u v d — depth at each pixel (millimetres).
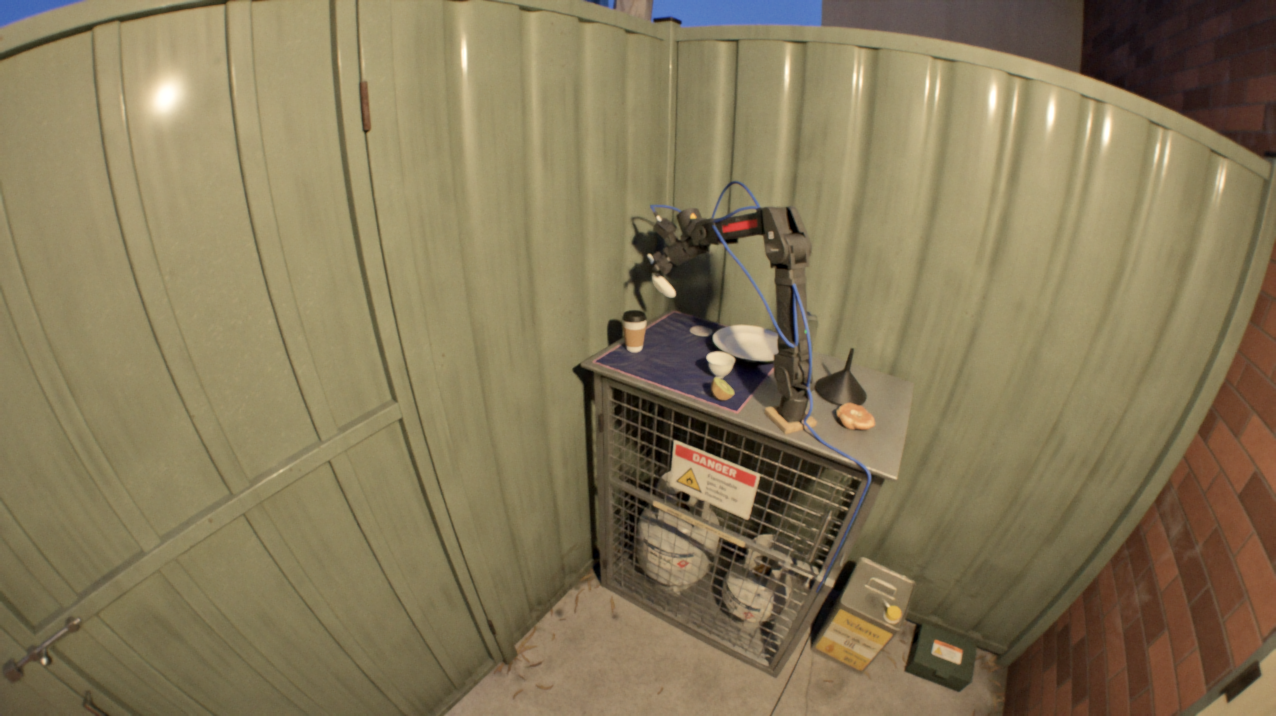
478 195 874
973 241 938
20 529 282
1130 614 700
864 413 992
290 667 762
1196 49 464
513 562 1378
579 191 1098
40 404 310
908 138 924
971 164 856
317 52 491
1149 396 744
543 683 1438
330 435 739
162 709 494
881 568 1431
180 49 328
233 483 595
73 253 312
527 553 1466
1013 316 943
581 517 1650
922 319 1112
